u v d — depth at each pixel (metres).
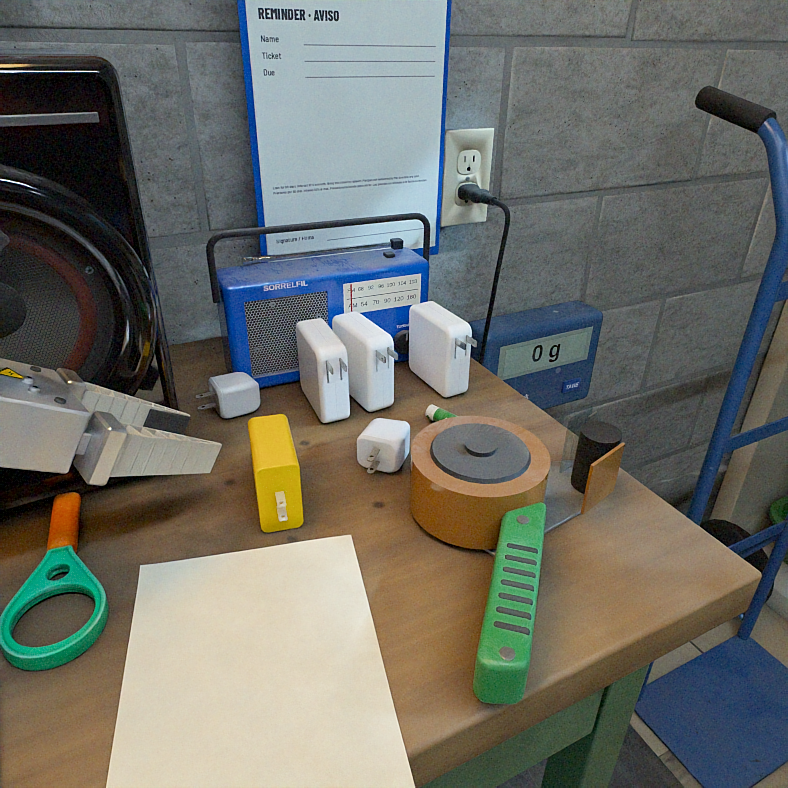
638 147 0.945
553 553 0.451
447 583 0.425
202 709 0.341
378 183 0.712
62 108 0.377
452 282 0.899
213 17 0.617
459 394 0.649
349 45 0.630
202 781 0.309
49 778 0.310
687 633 0.423
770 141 0.802
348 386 0.580
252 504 0.492
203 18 0.613
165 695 0.348
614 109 0.893
